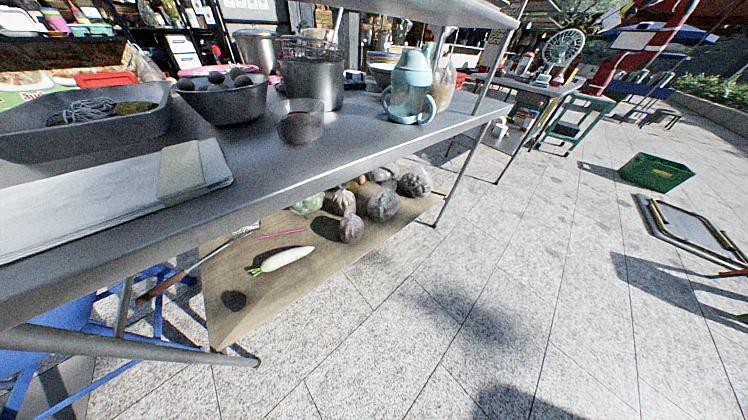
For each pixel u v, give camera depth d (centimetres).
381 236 74.0
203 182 18.9
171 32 245.5
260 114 36.1
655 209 132.8
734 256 100.4
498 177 146.0
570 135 192.4
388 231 76.0
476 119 46.6
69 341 17.8
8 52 116.8
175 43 190.2
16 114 24.8
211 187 19.9
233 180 21.9
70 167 22.0
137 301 49.6
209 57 289.7
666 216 126.9
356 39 195.6
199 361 35.5
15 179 19.6
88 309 36.4
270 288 56.0
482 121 50.4
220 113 30.4
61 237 13.7
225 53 206.6
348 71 69.4
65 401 37.8
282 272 60.2
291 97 39.7
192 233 16.9
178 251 16.9
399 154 32.5
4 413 35.3
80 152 24.1
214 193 20.0
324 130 34.0
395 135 34.0
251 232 69.4
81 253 13.5
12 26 108.8
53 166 22.0
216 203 18.8
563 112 182.2
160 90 43.2
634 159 169.2
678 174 144.4
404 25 352.3
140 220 16.5
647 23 132.7
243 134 31.5
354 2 24.1
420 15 30.9
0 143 19.0
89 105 32.8
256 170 23.7
